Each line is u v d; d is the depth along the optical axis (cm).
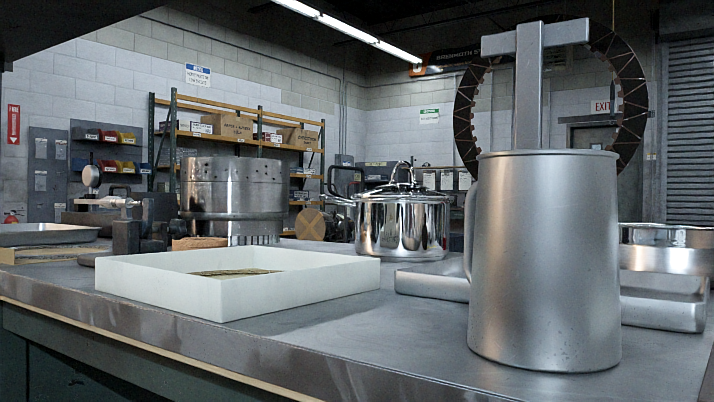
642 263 60.8
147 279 46.6
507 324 30.6
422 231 80.2
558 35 45.5
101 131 496.1
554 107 707.6
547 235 29.7
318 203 724.8
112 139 501.5
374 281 56.0
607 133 681.8
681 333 38.9
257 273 62.8
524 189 30.4
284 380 35.2
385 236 80.4
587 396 26.0
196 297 41.9
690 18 575.7
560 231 29.6
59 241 99.6
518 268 30.4
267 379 36.2
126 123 539.4
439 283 50.7
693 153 606.5
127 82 539.3
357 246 85.0
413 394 29.3
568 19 49.5
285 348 35.2
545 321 29.5
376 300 50.3
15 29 95.0
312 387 33.7
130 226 68.6
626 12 654.2
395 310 45.9
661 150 624.5
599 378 28.7
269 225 108.1
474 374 29.2
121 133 532.2
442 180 776.2
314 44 782.1
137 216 96.3
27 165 462.6
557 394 26.3
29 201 462.9
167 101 573.8
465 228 41.3
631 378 28.7
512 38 48.0
